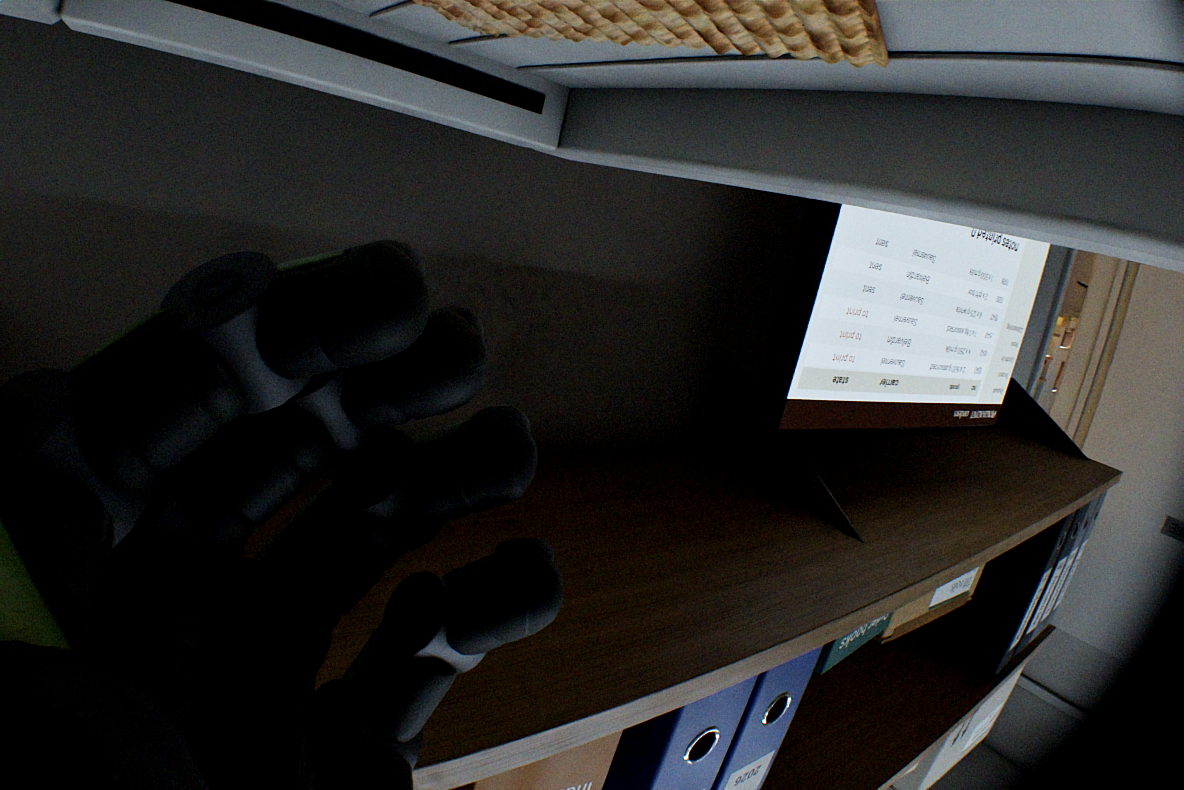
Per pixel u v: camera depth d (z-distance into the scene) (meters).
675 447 0.744
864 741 0.776
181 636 0.064
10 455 0.052
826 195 0.257
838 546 0.573
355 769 0.077
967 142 0.200
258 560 0.085
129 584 0.063
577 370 0.649
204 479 0.075
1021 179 0.185
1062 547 0.949
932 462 0.912
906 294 0.657
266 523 0.412
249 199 0.446
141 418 0.060
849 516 0.649
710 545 0.528
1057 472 0.999
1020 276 0.788
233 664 0.073
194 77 0.408
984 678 0.949
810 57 0.194
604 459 0.660
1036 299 1.348
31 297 0.382
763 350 0.810
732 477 0.691
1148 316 1.873
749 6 0.164
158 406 0.061
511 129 0.368
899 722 0.822
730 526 0.571
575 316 0.630
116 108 0.387
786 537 0.572
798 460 0.665
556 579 0.087
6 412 0.056
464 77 0.342
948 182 0.204
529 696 0.319
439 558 0.424
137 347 0.062
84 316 0.403
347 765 0.077
